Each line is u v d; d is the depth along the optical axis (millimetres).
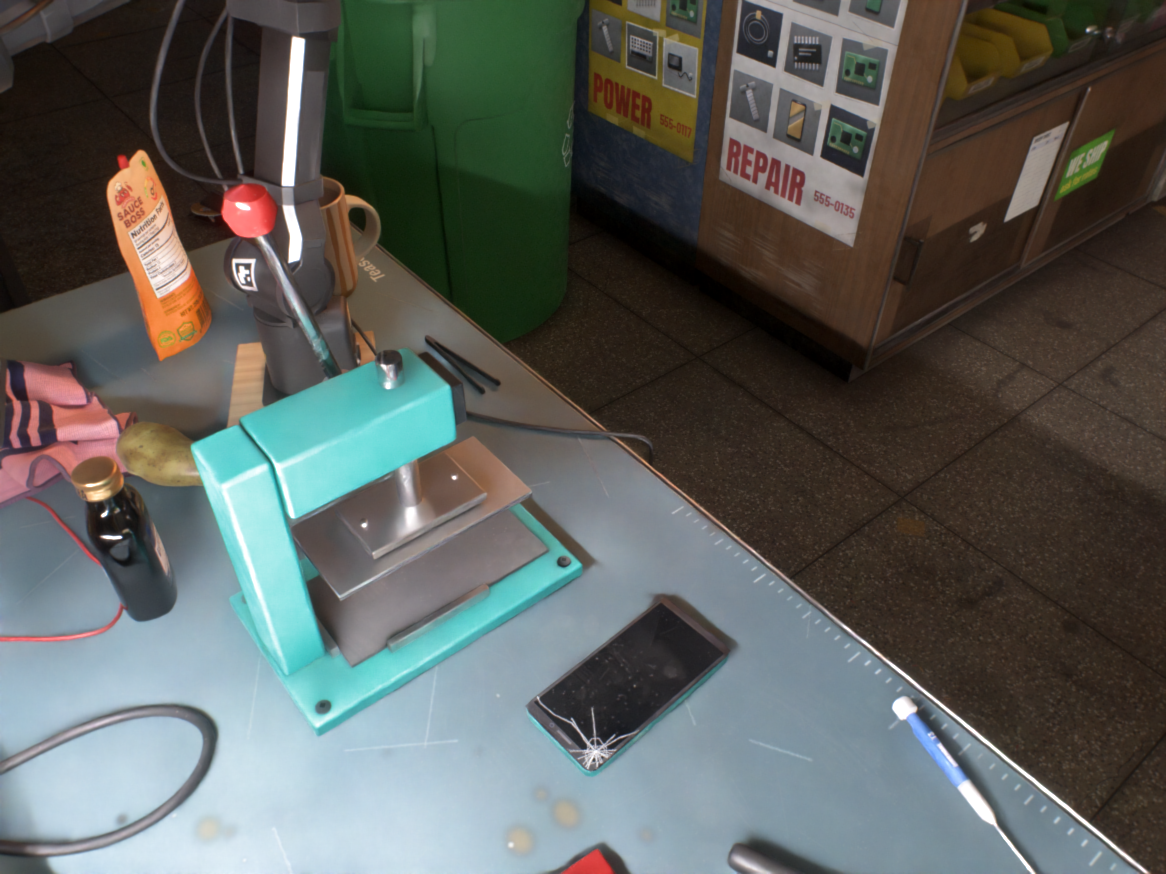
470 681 711
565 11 1863
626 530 827
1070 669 1622
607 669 709
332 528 704
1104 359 2282
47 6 590
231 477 566
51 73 3517
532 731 680
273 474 582
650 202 2467
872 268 1981
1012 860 616
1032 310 2435
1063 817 638
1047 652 1648
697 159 2260
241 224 537
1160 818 1427
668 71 2211
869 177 1891
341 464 606
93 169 2950
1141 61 2184
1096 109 2182
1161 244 2691
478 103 1841
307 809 635
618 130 2446
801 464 1995
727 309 2420
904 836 626
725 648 724
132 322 1049
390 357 622
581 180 2667
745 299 2357
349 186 2020
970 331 2362
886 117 1802
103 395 954
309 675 697
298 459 581
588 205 2717
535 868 608
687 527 830
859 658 731
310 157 814
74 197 2815
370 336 1008
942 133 1791
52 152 3033
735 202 2219
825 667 724
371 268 1138
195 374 981
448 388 633
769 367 2242
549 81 1940
